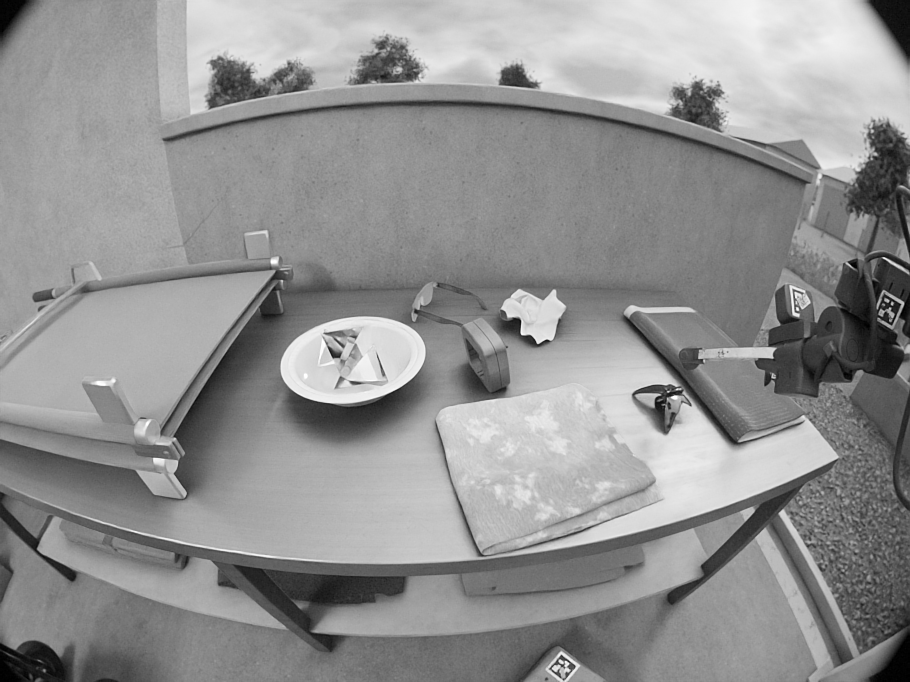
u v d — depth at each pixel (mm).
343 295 887
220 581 657
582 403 553
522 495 409
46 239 716
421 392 589
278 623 620
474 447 479
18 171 561
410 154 780
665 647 696
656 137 768
